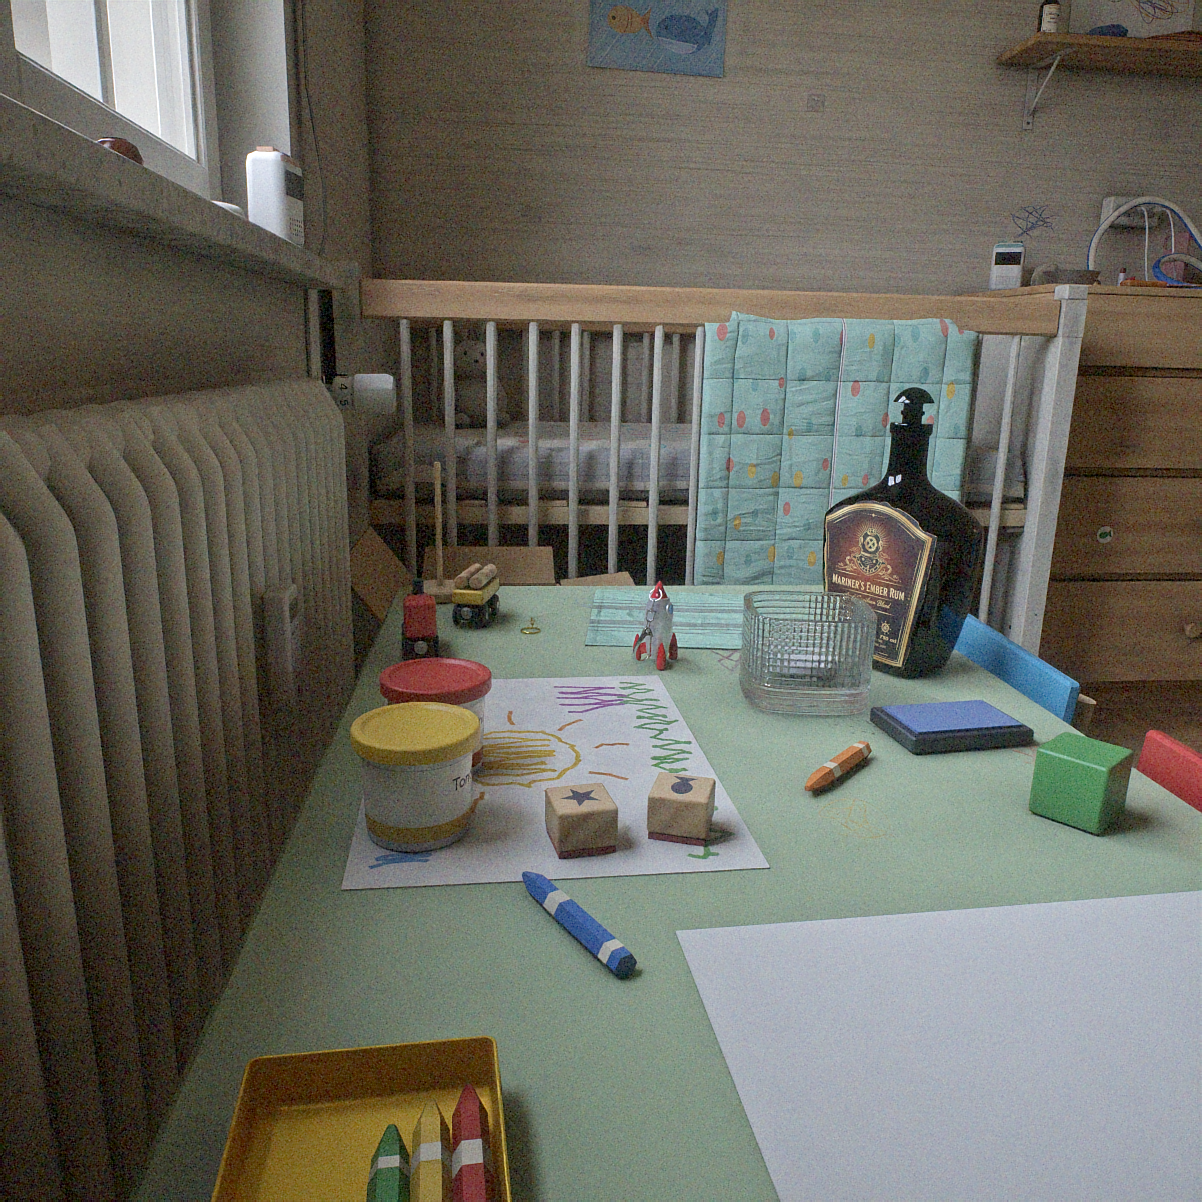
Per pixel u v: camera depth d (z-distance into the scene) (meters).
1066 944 0.421
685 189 2.140
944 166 2.182
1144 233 2.265
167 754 0.526
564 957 0.407
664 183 2.132
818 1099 0.330
